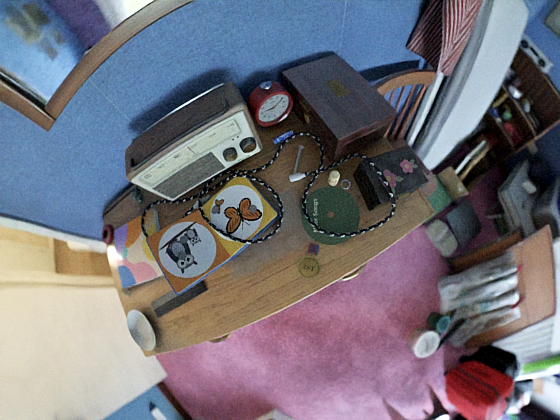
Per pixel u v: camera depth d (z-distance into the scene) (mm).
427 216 384
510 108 978
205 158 324
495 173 1382
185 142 265
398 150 342
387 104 344
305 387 928
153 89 258
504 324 762
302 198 385
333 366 981
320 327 1062
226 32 249
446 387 800
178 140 252
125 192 391
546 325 501
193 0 149
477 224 1210
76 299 483
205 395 849
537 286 620
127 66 179
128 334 797
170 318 313
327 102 340
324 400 894
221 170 388
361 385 928
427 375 920
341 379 950
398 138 897
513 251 806
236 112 279
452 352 962
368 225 378
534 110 738
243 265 354
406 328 1049
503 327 761
